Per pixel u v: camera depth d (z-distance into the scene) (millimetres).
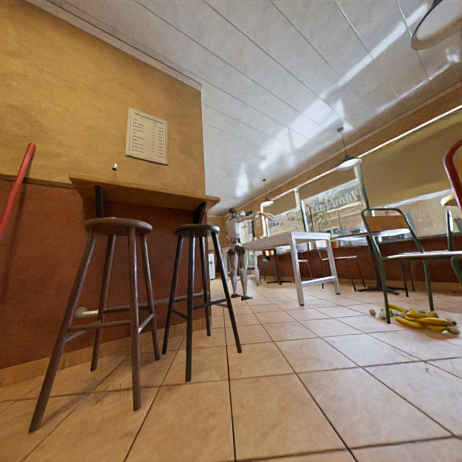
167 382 725
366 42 1553
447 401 539
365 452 417
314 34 1471
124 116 1337
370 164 2736
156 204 1273
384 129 2582
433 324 996
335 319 1304
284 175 3894
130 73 1441
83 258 714
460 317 1173
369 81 1907
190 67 1648
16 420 587
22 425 565
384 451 416
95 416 579
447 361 728
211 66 1652
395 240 2506
